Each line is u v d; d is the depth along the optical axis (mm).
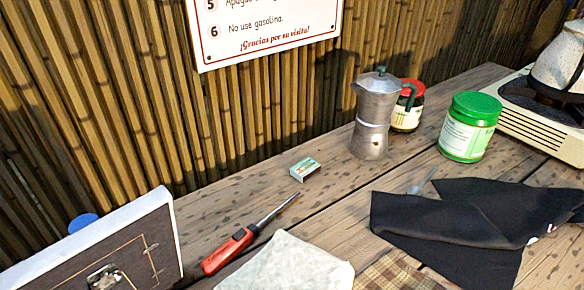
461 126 687
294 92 778
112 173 610
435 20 965
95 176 596
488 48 1269
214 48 584
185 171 713
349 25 773
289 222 604
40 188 545
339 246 563
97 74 510
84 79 502
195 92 628
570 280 506
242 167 802
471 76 1081
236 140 756
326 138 809
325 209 629
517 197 632
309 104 835
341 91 877
